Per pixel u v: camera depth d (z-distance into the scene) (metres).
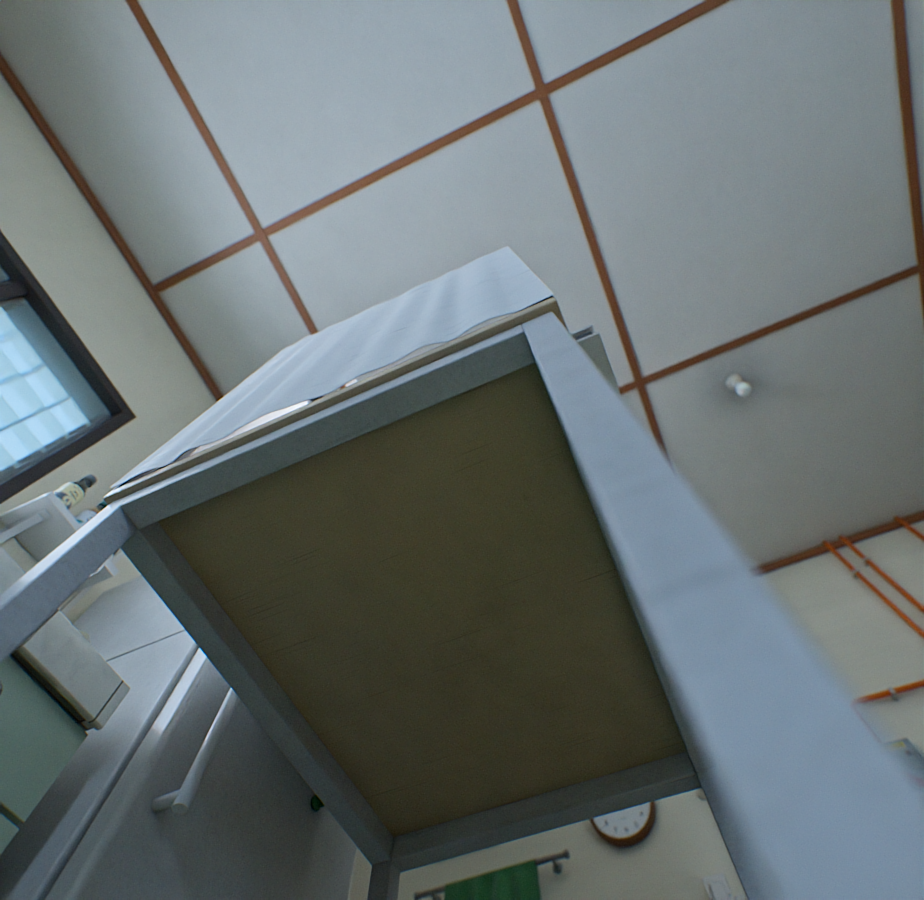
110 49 1.995
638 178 2.165
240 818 0.898
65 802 0.789
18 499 1.436
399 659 0.871
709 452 2.624
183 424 2.186
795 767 0.135
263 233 2.229
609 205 2.203
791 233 2.247
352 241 2.251
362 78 2.031
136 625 1.217
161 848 0.756
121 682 0.859
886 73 2.038
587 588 0.820
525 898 1.961
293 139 2.106
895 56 2.018
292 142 2.110
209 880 0.806
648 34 1.978
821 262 2.291
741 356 2.444
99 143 2.109
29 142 1.983
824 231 2.244
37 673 0.775
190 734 0.868
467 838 0.981
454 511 0.768
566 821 0.964
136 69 2.018
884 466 2.657
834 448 2.619
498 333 0.673
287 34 1.978
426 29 1.974
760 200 2.198
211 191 2.175
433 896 2.133
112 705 0.831
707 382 2.490
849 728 0.138
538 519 0.774
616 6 1.952
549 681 0.891
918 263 2.289
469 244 2.258
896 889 0.111
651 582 0.209
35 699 0.755
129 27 1.970
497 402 0.707
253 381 1.143
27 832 0.769
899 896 0.110
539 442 0.729
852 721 0.139
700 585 0.197
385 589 0.819
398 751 0.952
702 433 2.586
